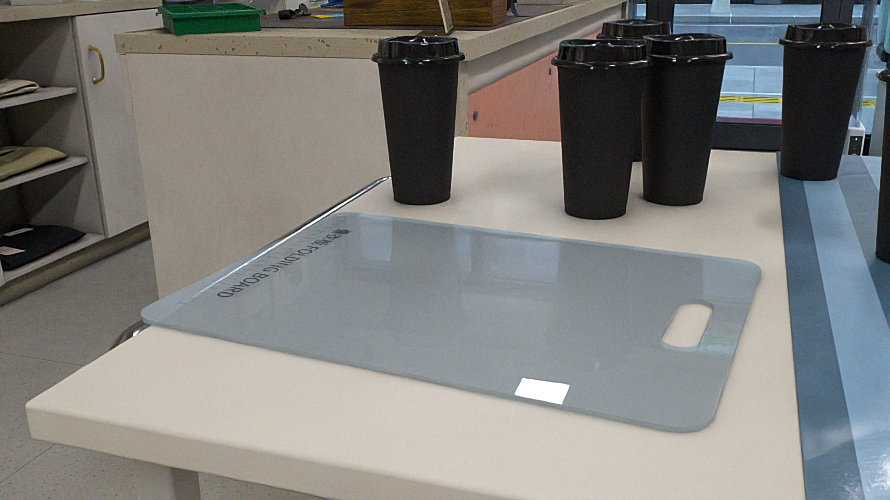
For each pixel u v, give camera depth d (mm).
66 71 2880
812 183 814
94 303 2725
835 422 403
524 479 364
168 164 1690
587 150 695
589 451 384
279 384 449
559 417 412
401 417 415
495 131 1710
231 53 1566
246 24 1623
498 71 1731
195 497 480
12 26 2894
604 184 704
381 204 771
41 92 2782
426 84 723
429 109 732
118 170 3075
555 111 2241
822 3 4312
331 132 1551
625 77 671
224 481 1786
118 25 3006
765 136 4592
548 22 1952
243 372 462
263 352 486
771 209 738
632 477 364
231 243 1701
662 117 726
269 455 391
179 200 1709
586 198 711
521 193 799
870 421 403
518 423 408
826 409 414
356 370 463
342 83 1513
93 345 2428
